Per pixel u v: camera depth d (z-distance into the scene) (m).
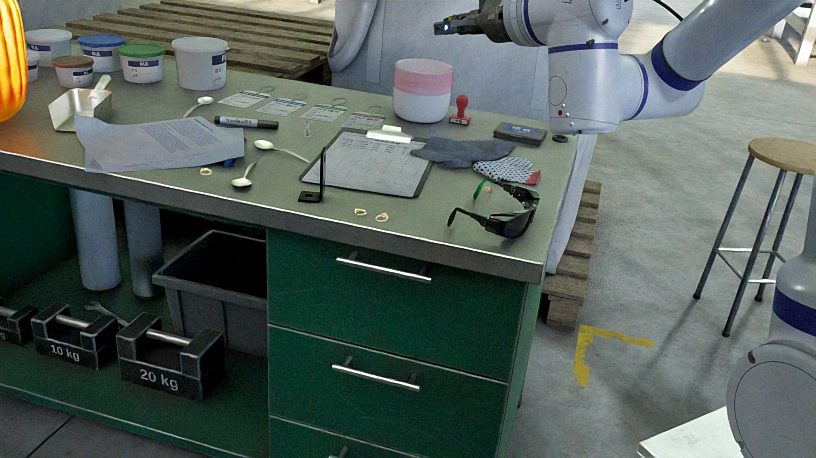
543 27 1.044
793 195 2.538
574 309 2.453
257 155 1.422
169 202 1.275
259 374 1.844
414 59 1.731
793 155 2.329
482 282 1.203
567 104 1.026
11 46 1.390
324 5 7.785
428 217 1.229
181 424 1.661
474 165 1.433
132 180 1.279
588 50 1.002
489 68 2.284
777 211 3.586
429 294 1.243
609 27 0.991
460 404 1.324
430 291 1.240
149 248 2.034
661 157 4.180
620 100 1.033
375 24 2.337
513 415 1.753
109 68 1.851
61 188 2.195
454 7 2.235
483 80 2.304
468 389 1.304
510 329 1.225
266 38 2.978
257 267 2.098
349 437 1.444
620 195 3.612
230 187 1.275
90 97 1.555
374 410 1.392
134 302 2.091
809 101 5.658
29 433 1.854
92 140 1.414
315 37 3.071
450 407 1.334
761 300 2.762
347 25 2.397
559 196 1.356
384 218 1.211
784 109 5.377
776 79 6.271
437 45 2.292
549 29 1.039
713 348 2.451
